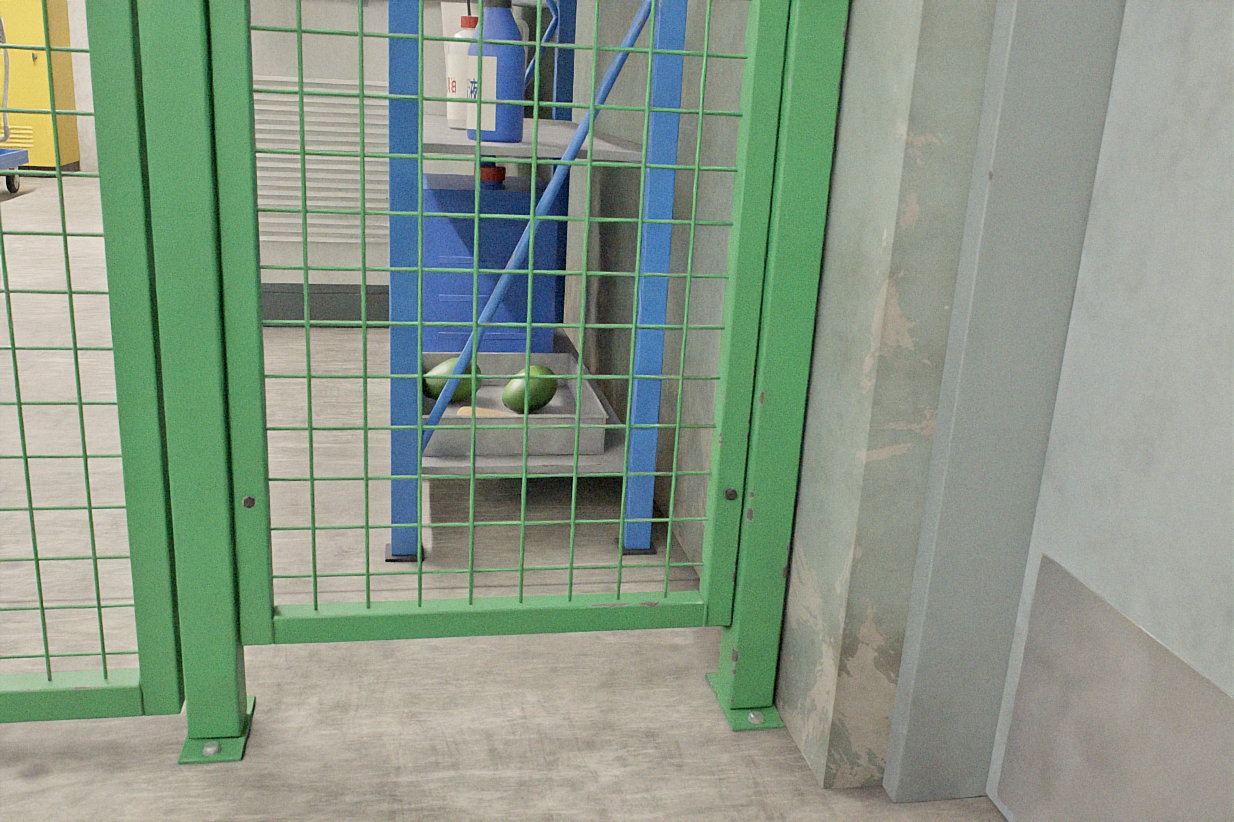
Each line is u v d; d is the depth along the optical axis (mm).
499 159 970
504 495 1724
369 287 2730
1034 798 956
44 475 1700
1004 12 835
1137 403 823
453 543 1540
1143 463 816
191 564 1002
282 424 1999
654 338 1453
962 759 1027
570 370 1865
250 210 929
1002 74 839
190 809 967
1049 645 934
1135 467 825
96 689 1029
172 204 907
